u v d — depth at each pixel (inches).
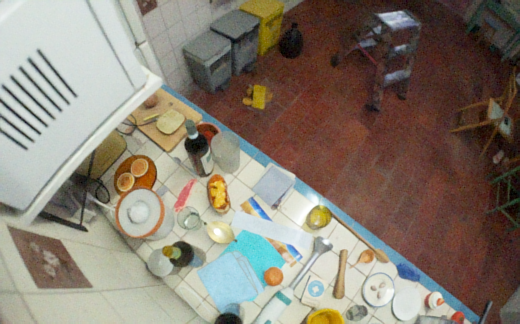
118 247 27.83
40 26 7.96
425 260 62.29
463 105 85.74
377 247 31.85
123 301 17.40
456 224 66.09
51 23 8.36
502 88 92.55
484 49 105.42
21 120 9.79
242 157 37.34
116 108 15.62
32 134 10.87
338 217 33.23
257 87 79.71
